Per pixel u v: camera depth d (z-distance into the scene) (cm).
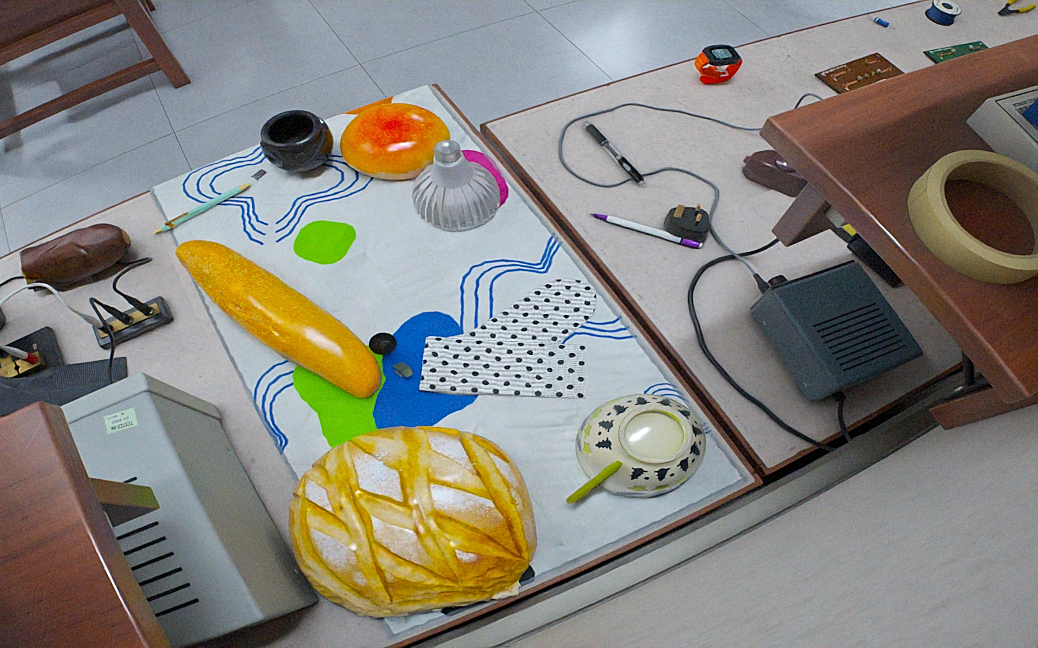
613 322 71.3
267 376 69.0
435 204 71.9
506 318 71.1
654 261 82.1
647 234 83.6
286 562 58.0
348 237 75.5
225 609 45.5
